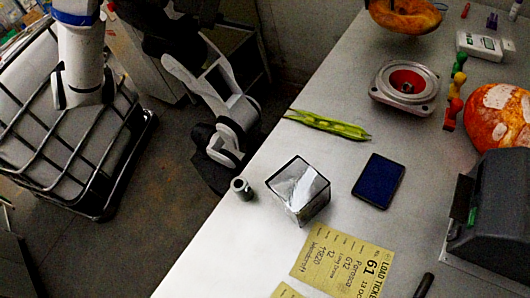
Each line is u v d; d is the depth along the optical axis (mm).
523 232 210
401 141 481
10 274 1125
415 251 357
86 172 1425
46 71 1105
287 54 1735
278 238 427
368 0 656
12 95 918
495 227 241
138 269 1352
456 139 451
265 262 407
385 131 504
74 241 1564
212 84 912
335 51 700
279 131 568
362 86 595
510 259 241
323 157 503
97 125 1498
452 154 435
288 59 1770
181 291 402
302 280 375
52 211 1795
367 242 386
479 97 406
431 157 444
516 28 612
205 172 1461
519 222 219
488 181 286
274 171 510
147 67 1719
